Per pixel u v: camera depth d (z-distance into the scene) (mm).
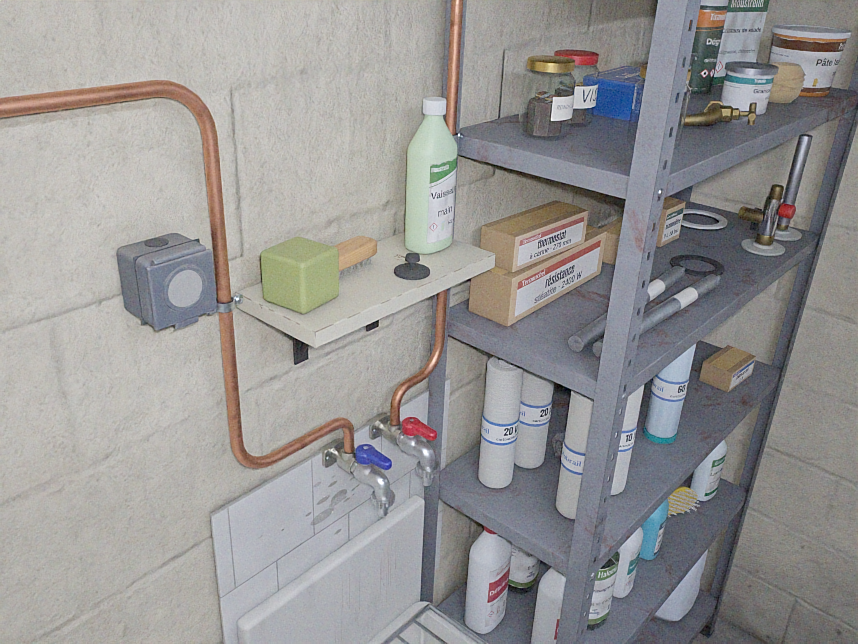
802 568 2062
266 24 882
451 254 1101
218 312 913
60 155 756
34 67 712
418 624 1463
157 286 803
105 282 836
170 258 804
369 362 1224
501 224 1261
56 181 761
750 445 1985
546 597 1439
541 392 1402
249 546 1137
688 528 1887
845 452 1888
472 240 1329
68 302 813
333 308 935
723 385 1759
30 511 862
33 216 756
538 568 1682
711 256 1567
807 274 1758
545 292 1321
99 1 736
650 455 1537
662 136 933
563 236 1313
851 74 1628
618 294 1042
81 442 882
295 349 1076
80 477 896
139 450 946
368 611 1401
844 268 1754
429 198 1057
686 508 1933
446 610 1633
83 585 949
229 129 890
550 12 1285
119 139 795
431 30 1088
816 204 1699
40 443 844
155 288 802
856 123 1592
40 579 900
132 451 939
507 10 1199
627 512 1385
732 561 2128
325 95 981
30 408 822
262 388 1068
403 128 1107
